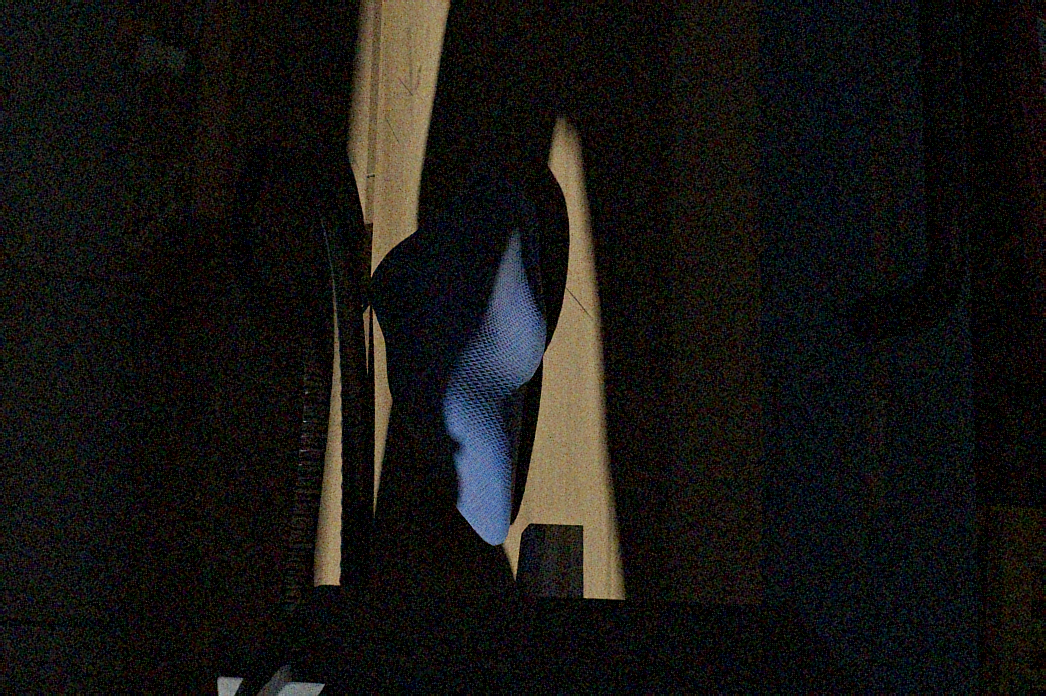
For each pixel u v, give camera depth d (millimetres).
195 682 645
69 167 815
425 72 449
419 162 447
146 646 746
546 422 353
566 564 246
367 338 481
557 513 344
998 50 771
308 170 536
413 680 185
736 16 326
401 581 430
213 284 677
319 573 499
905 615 366
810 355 352
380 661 187
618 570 316
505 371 354
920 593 371
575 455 338
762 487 335
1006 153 771
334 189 521
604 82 342
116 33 699
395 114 470
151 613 741
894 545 366
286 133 586
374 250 477
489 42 406
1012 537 562
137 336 832
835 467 354
